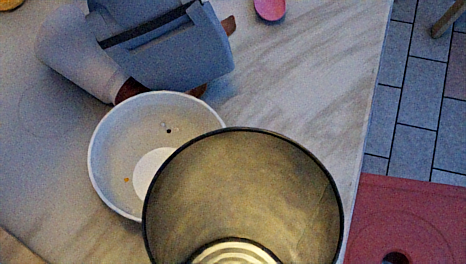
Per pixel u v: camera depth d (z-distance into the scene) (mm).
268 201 367
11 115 522
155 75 440
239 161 318
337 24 534
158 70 434
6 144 512
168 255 375
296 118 504
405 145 1290
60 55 484
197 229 416
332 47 526
